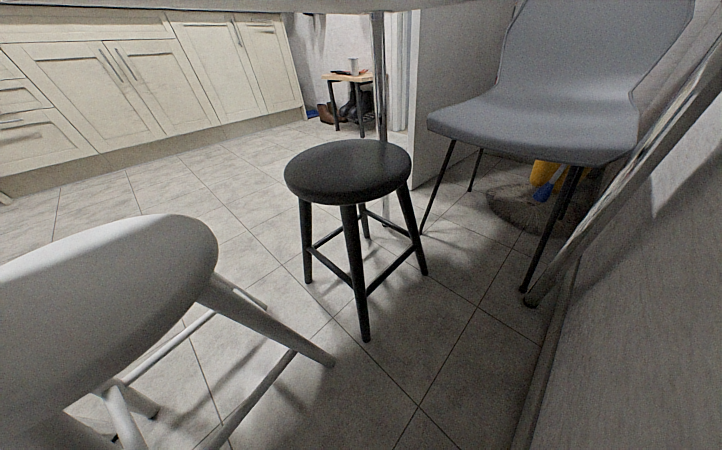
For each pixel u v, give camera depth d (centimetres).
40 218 116.9
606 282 45.2
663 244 33.8
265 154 172.7
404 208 57.0
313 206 114.2
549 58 70.0
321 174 44.3
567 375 40.3
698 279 24.4
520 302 68.5
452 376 54.4
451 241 90.3
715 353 18.8
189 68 160.8
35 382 17.8
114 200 128.1
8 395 17.2
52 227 110.2
